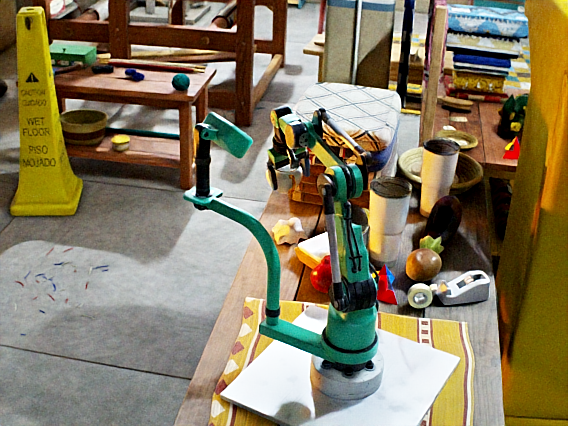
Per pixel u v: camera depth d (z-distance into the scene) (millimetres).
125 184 3852
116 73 3784
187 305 2995
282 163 1732
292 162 1670
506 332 2537
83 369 2639
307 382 1531
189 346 2778
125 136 3926
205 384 1541
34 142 3447
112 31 4402
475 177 2323
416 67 3900
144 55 5098
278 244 2008
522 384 2318
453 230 2006
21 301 2962
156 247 3352
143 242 3383
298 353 1609
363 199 2159
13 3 5740
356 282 1423
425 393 1510
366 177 1421
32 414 2428
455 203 2036
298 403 1477
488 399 1523
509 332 2342
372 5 3356
